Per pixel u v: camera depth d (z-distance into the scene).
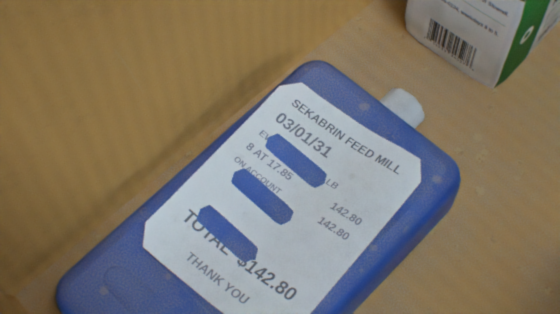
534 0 0.357
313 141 0.360
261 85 0.412
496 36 0.378
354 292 0.333
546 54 0.422
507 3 0.358
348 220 0.338
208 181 0.350
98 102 0.321
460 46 0.402
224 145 0.357
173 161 0.394
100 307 0.327
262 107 0.365
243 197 0.348
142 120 0.353
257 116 0.364
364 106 0.369
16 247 0.345
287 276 0.328
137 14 0.302
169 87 0.352
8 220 0.328
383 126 0.364
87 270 0.334
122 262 0.335
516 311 0.360
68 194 0.349
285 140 0.360
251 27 0.369
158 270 0.334
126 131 0.350
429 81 0.415
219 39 0.356
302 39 0.415
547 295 0.363
